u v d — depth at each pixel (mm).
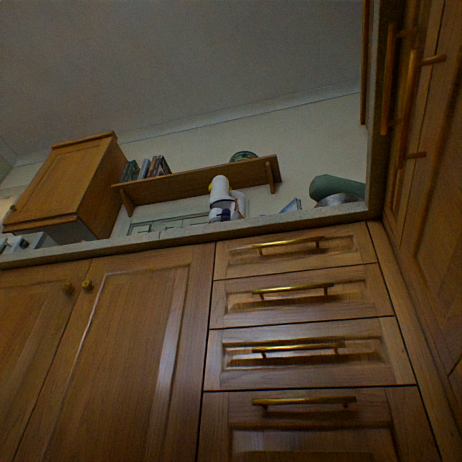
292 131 2301
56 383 840
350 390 658
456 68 410
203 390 745
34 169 2950
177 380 763
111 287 1011
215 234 1004
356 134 2096
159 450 684
